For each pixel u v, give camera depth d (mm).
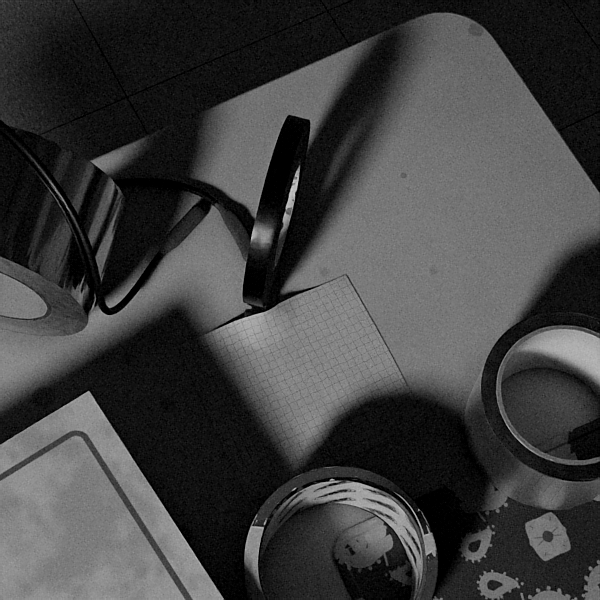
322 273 835
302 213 850
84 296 737
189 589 681
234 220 837
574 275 841
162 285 827
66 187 725
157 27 1768
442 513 777
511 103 888
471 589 760
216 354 810
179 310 821
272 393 802
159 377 803
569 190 865
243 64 1751
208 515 772
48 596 677
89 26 1764
